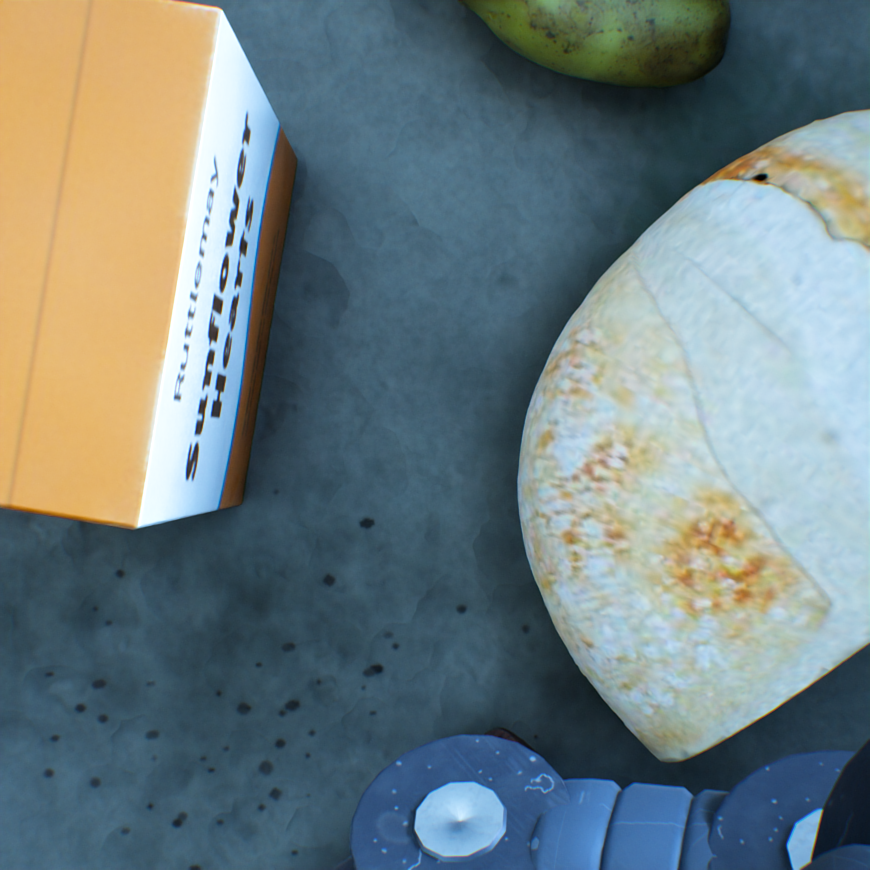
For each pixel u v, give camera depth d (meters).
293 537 0.448
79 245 0.299
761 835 0.116
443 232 0.449
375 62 0.450
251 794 0.448
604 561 0.375
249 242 0.381
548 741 0.447
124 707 0.448
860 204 0.362
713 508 0.359
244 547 0.448
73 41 0.300
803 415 0.354
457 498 0.448
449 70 0.449
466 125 0.449
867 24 0.448
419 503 0.448
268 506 0.448
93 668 0.449
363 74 0.450
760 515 0.357
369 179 0.449
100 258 0.299
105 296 0.299
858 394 0.352
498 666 0.447
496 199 0.449
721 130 0.448
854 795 0.093
